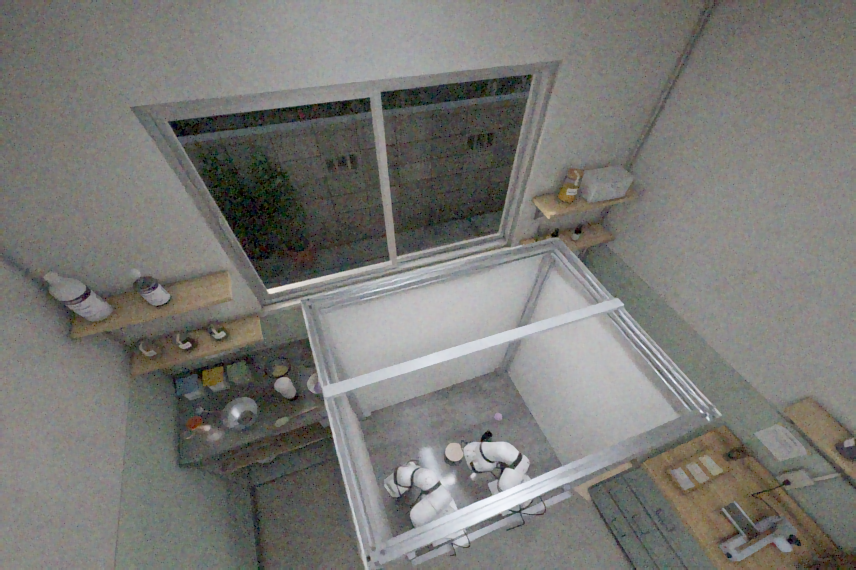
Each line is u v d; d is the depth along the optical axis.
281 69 1.015
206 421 1.774
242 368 1.882
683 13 1.318
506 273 1.274
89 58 0.862
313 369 2.013
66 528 1.044
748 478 1.736
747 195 1.416
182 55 0.918
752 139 1.344
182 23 0.872
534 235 2.056
